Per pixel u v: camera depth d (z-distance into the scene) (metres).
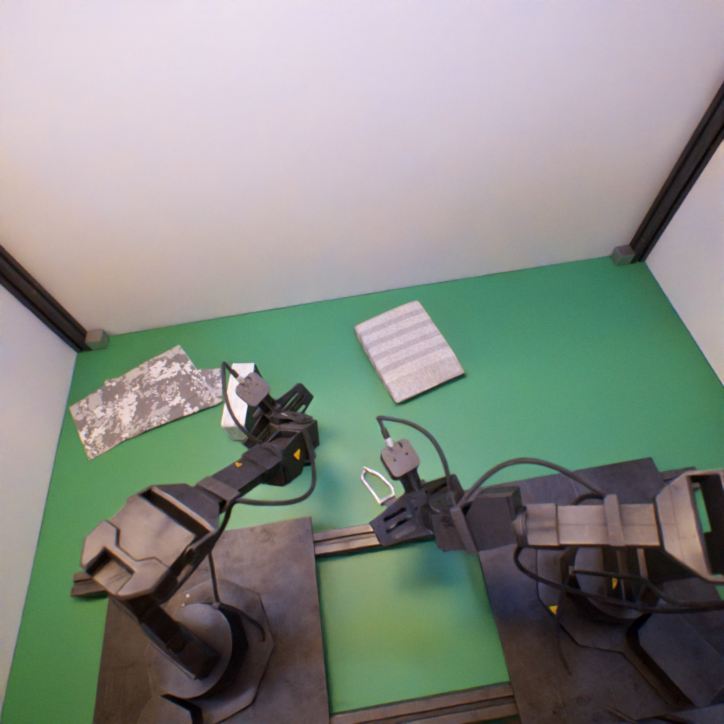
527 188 1.003
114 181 0.843
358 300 1.214
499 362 1.091
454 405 1.042
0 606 0.830
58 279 1.020
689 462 0.941
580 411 1.014
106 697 0.760
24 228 0.898
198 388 1.102
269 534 0.879
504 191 1.001
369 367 1.107
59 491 0.998
